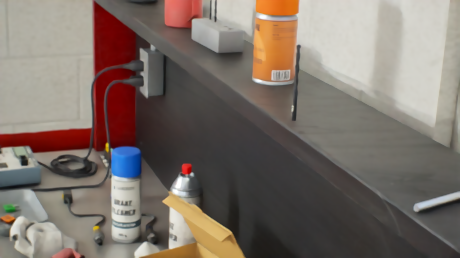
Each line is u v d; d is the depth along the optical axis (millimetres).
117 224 1694
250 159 1436
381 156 870
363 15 1232
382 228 1014
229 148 1539
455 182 801
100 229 1766
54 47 2258
